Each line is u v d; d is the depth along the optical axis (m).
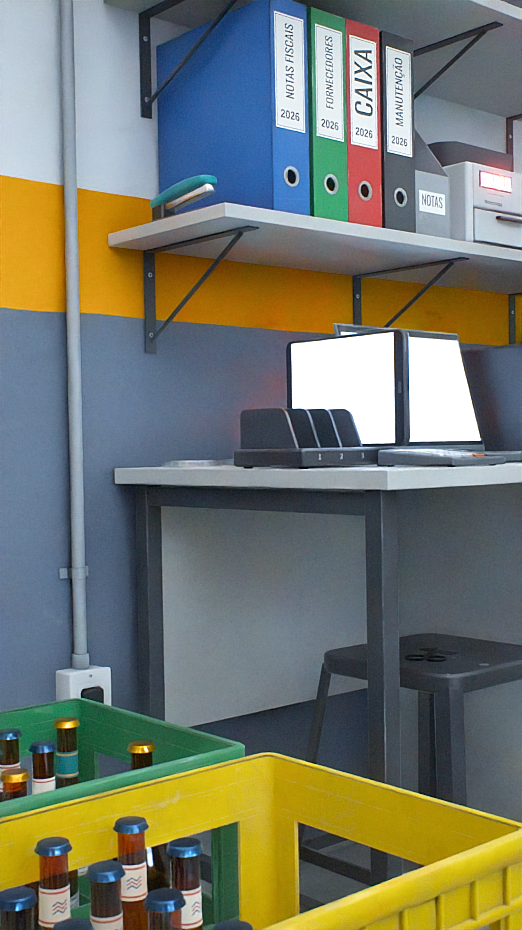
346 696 2.226
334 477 1.482
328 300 2.189
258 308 2.073
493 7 1.906
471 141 2.469
